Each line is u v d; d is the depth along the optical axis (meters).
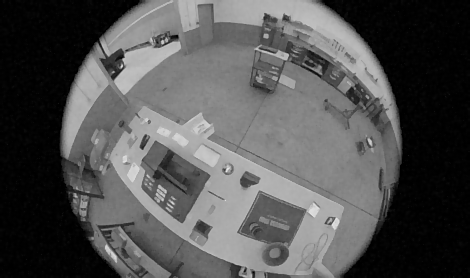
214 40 3.839
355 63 1.645
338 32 1.188
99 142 1.406
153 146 0.679
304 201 0.712
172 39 4.582
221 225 0.662
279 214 0.683
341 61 2.062
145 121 0.968
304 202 0.709
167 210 0.649
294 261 0.508
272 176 0.792
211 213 0.674
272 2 1.515
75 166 0.862
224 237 0.627
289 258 0.528
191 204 0.646
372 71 1.166
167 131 0.922
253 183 0.606
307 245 0.553
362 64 1.398
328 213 0.650
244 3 1.917
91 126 1.310
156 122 0.961
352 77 1.978
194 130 1.967
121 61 3.194
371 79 1.453
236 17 2.683
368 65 1.167
